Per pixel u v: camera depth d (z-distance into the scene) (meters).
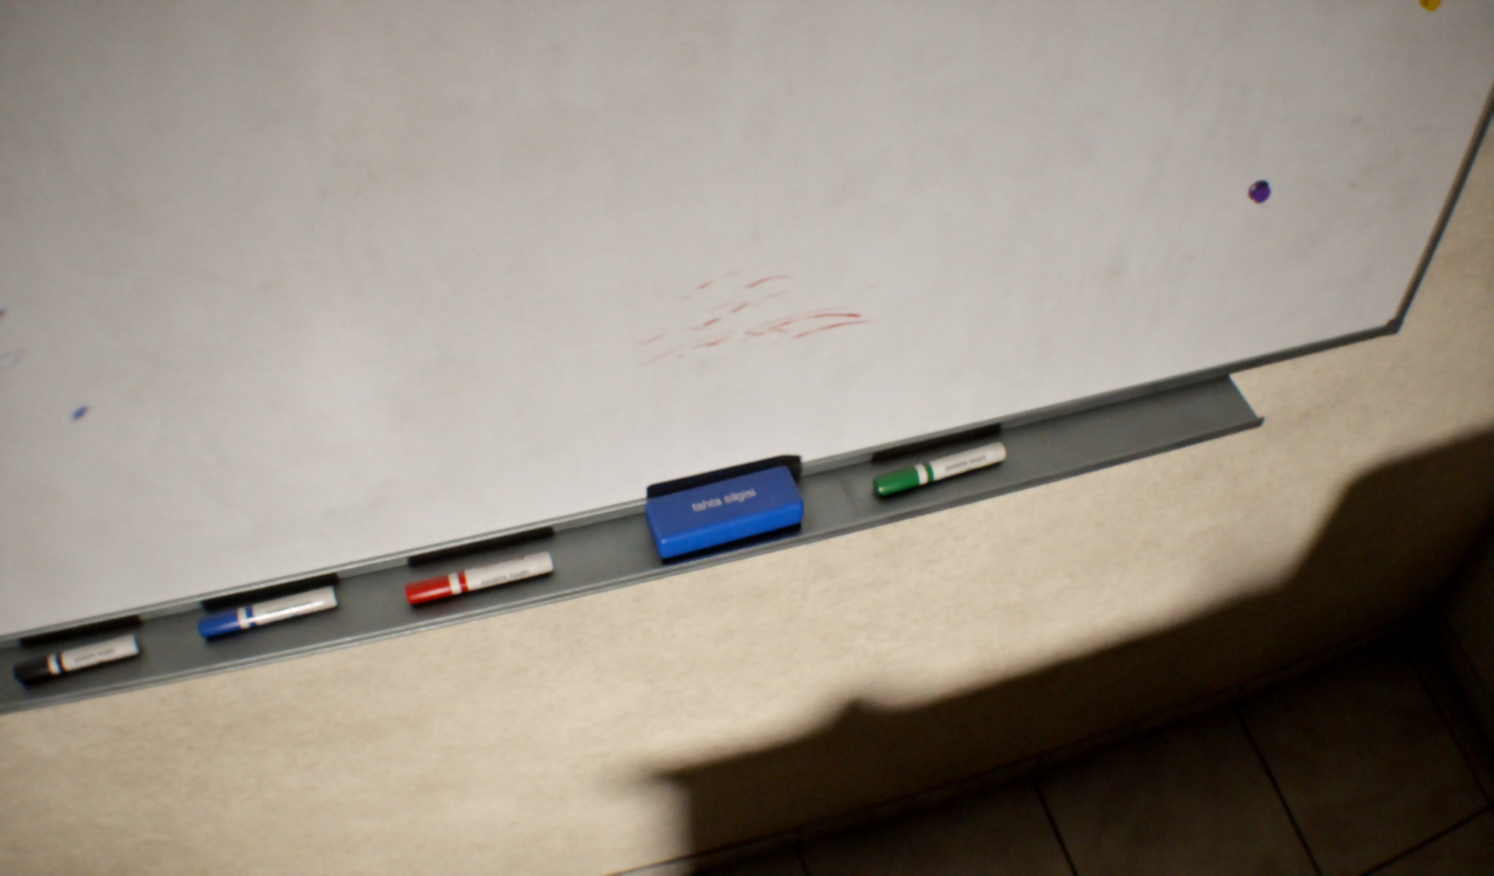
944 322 1.040
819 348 1.019
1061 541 1.405
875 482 1.115
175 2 0.636
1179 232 1.040
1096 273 1.049
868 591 1.357
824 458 1.127
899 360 1.060
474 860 1.608
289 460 0.937
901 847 1.865
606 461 1.047
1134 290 1.081
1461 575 1.972
